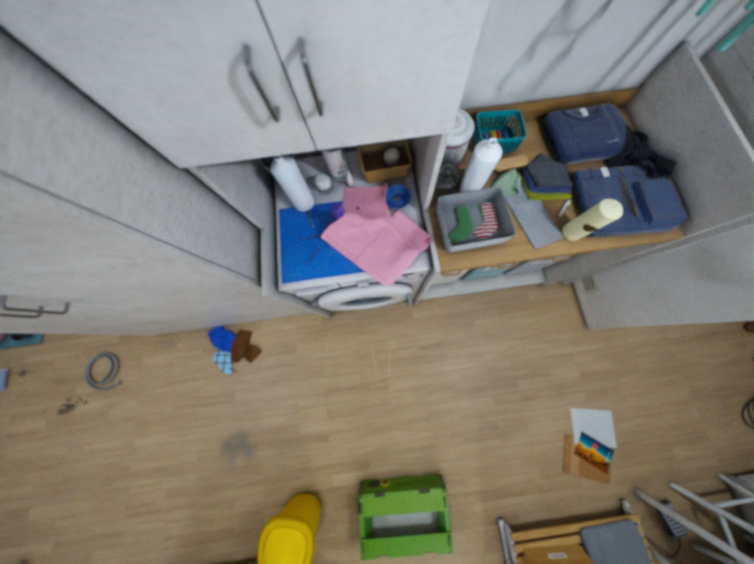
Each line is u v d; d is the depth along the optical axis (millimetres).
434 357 1639
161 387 1630
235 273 749
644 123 957
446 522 1302
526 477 1465
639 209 865
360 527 1306
